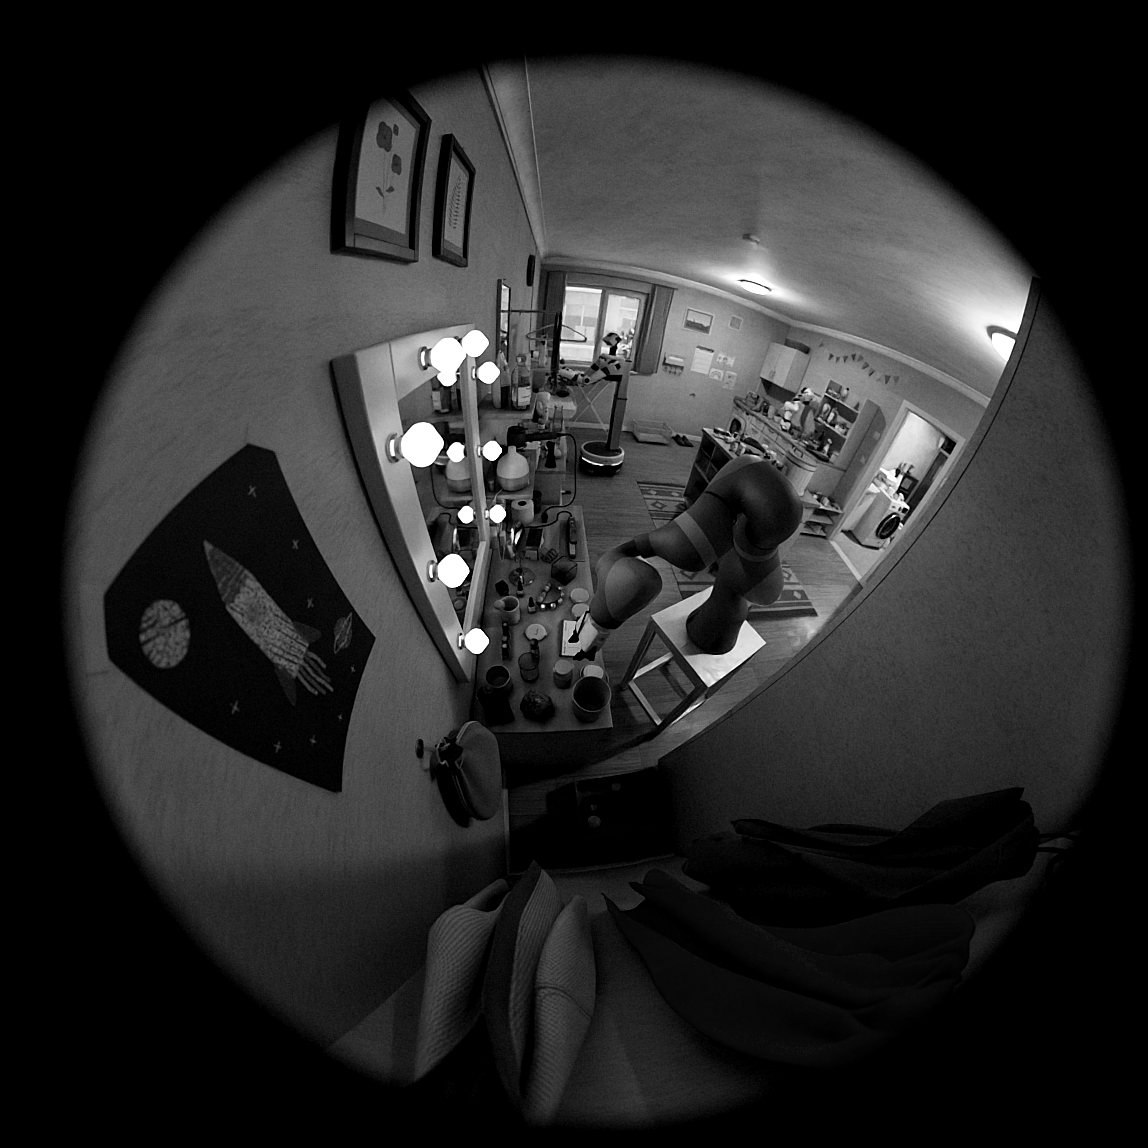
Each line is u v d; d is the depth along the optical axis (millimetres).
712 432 2599
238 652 132
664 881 424
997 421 143
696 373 3971
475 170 239
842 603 2644
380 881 235
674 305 3129
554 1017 85
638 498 3271
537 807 1326
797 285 1514
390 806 328
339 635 282
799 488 1921
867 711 409
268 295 80
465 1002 93
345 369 210
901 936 65
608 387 4093
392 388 299
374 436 284
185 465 71
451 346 347
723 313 3189
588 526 2826
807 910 260
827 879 258
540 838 1222
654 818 1324
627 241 1633
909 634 340
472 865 616
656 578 675
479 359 827
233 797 91
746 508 630
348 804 236
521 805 1321
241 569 138
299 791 167
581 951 218
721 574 1040
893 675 364
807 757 541
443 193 208
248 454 129
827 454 3151
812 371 3132
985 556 205
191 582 89
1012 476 144
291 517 196
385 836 289
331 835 188
